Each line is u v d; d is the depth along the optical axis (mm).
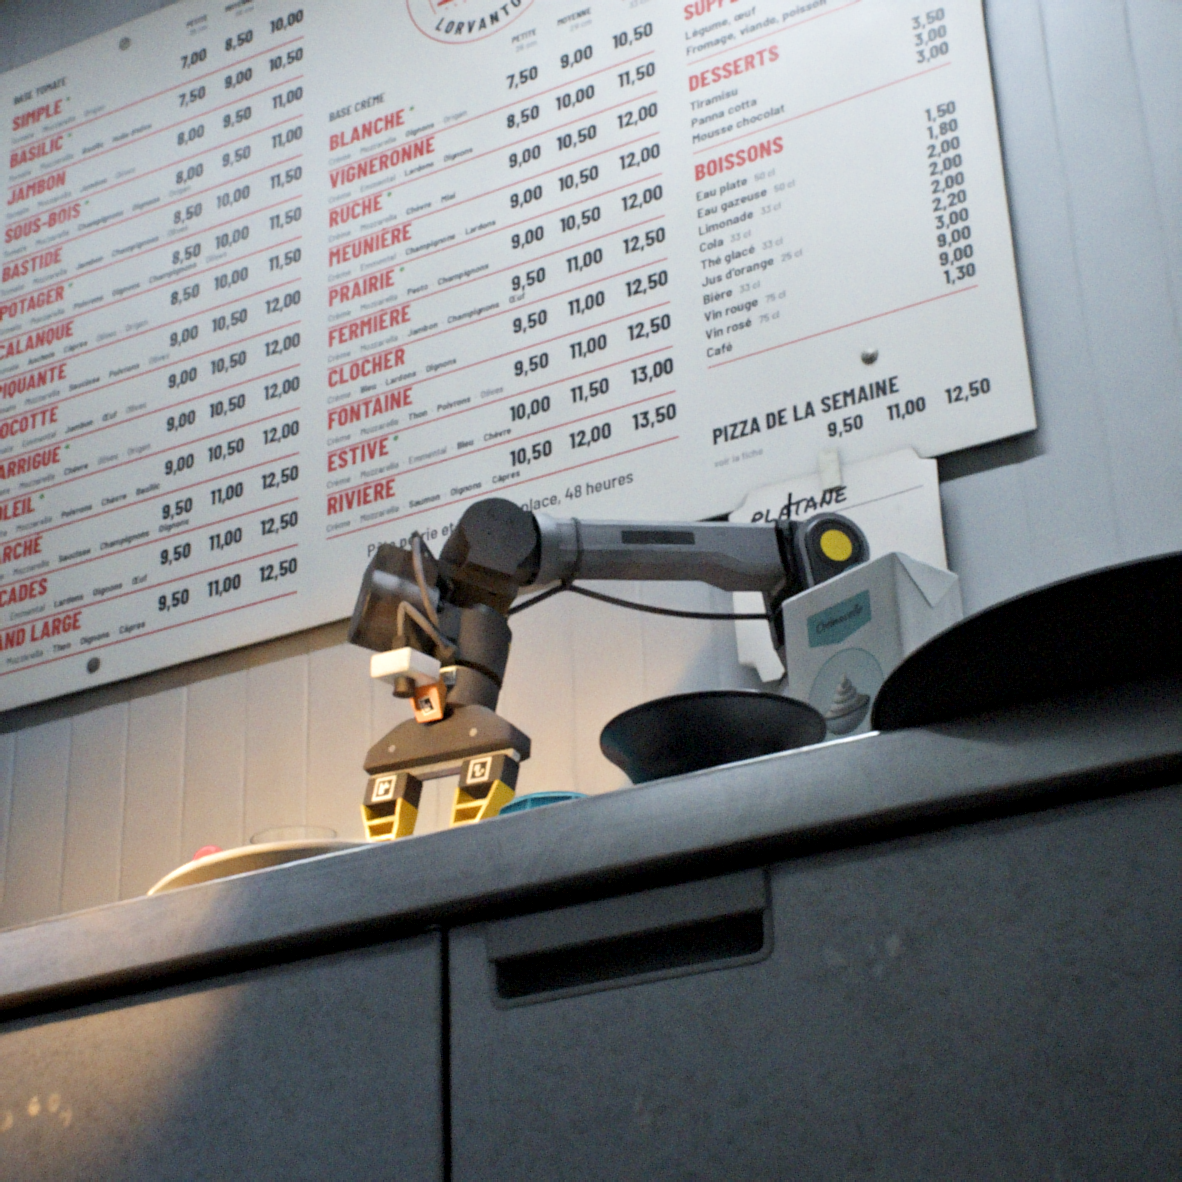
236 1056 1234
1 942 1313
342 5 2670
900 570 1364
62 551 2571
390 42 2611
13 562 2601
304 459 2448
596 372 2301
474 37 2550
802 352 2190
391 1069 1185
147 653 2455
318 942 1231
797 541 1801
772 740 1203
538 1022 1154
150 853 2370
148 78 2788
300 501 2429
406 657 1618
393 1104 1177
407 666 1615
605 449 2261
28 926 1308
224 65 2731
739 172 2305
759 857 1267
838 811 1091
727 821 1118
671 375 2255
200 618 2437
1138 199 2090
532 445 2307
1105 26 2173
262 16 2729
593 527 1759
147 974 1271
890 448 2106
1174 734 1026
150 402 2589
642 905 1143
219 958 1250
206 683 2417
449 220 2471
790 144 2286
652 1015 1125
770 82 2327
